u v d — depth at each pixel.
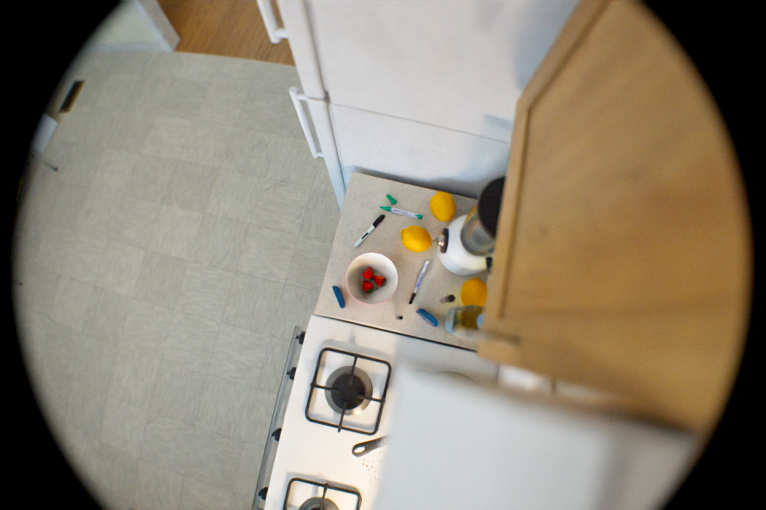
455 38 0.493
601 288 0.245
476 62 0.531
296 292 1.861
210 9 2.200
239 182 1.964
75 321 1.791
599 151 0.284
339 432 0.867
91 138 2.000
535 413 0.151
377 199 1.007
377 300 0.916
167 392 1.744
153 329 1.801
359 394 0.893
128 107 2.043
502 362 0.387
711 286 0.147
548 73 0.428
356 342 0.949
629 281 0.215
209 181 1.961
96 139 1.999
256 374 1.779
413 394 0.200
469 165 0.875
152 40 2.021
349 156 0.981
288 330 1.824
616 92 0.267
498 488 0.150
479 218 0.623
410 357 0.946
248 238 1.907
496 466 0.154
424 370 0.229
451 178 0.972
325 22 0.514
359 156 0.967
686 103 0.179
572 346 0.255
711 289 0.146
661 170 0.200
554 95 0.412
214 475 1.676
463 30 0.474
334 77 0.650
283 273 1.877
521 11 0.416
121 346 1.778
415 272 0.972
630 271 0.216
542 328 0.312
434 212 0.956
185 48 2.132
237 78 2.091
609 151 0.268
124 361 1.764
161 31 1.939
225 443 1.709
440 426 0.182
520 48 0.479
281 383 1.045
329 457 0.893
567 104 0.368
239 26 2.171
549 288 0.330
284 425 0.904
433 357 0.947
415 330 0.943
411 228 0.928
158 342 1.790
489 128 0.701
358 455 0.799
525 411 0.154
